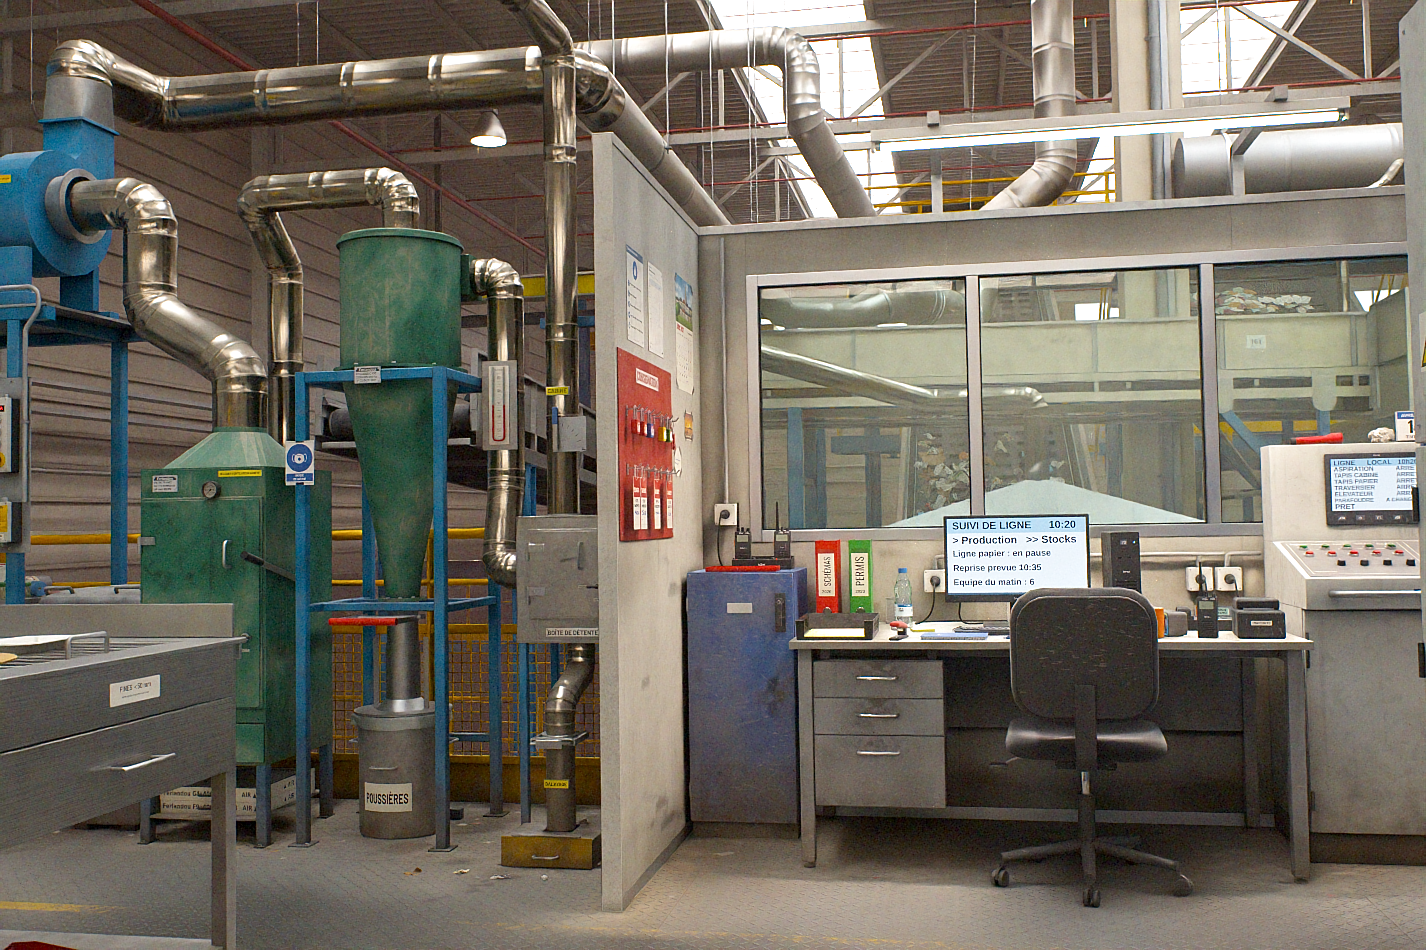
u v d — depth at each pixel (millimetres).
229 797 2971
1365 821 4096
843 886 3971
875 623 4281
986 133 4315
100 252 5422
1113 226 4818
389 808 4663
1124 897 3809
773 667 4565
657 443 4312
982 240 4905
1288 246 4701
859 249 4990
